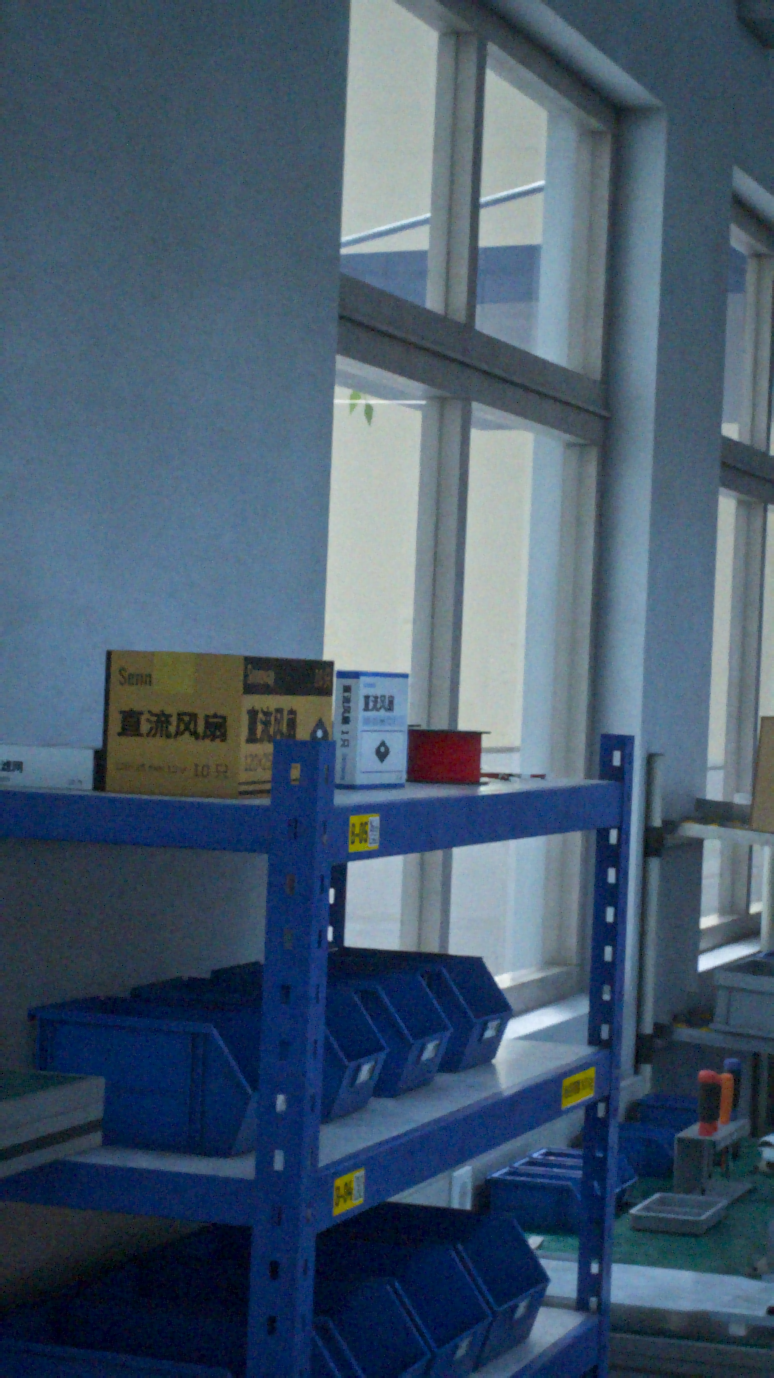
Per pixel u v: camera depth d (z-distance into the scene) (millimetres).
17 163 3072
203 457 3580
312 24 3869
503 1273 3653
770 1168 5240
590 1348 3737
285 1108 2702
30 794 2788
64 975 3265
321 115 3915
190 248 3515
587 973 5748
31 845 3172
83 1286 3143
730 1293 3992
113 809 2761
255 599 3762
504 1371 3471
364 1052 3192
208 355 3581
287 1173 2701
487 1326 3406
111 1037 2868
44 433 3159
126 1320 3045
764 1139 5500
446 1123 3118
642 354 5724
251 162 3687
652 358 5718
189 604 3558
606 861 3821
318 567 3976
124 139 3323
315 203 3907
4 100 3037
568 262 5773
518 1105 3377
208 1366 2789
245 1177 2719
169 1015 2998
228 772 2791
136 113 3351
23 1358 2865
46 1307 3048
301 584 3917
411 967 3515
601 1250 3819
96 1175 2763
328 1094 3059
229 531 3669
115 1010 3020
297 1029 2699
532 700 5788
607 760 3822
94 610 3299
